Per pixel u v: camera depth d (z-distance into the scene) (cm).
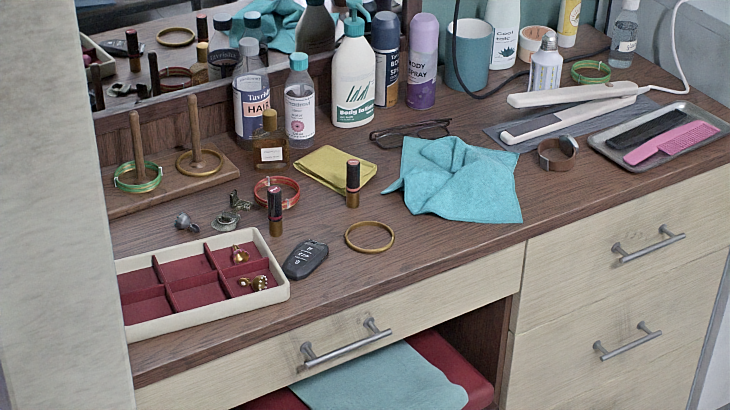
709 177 168.8
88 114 84.0
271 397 162.9
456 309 152.7
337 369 165.0
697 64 181.7
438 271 143.8
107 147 157.7
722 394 211.5
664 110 172.9
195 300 134.5
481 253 146.5
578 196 154.9
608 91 170.2
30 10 77.1
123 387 101.1
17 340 91.8
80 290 92.5
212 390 135.1
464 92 178.6
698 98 178.0
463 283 150.4
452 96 177.5
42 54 79.3
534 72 172.9
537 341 167.8
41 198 85.7
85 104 83.4
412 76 170.5
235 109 159.7
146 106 155.8
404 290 144.5
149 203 150.7
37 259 88.5
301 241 145.5
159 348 128.3
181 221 145.9
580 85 181.0
